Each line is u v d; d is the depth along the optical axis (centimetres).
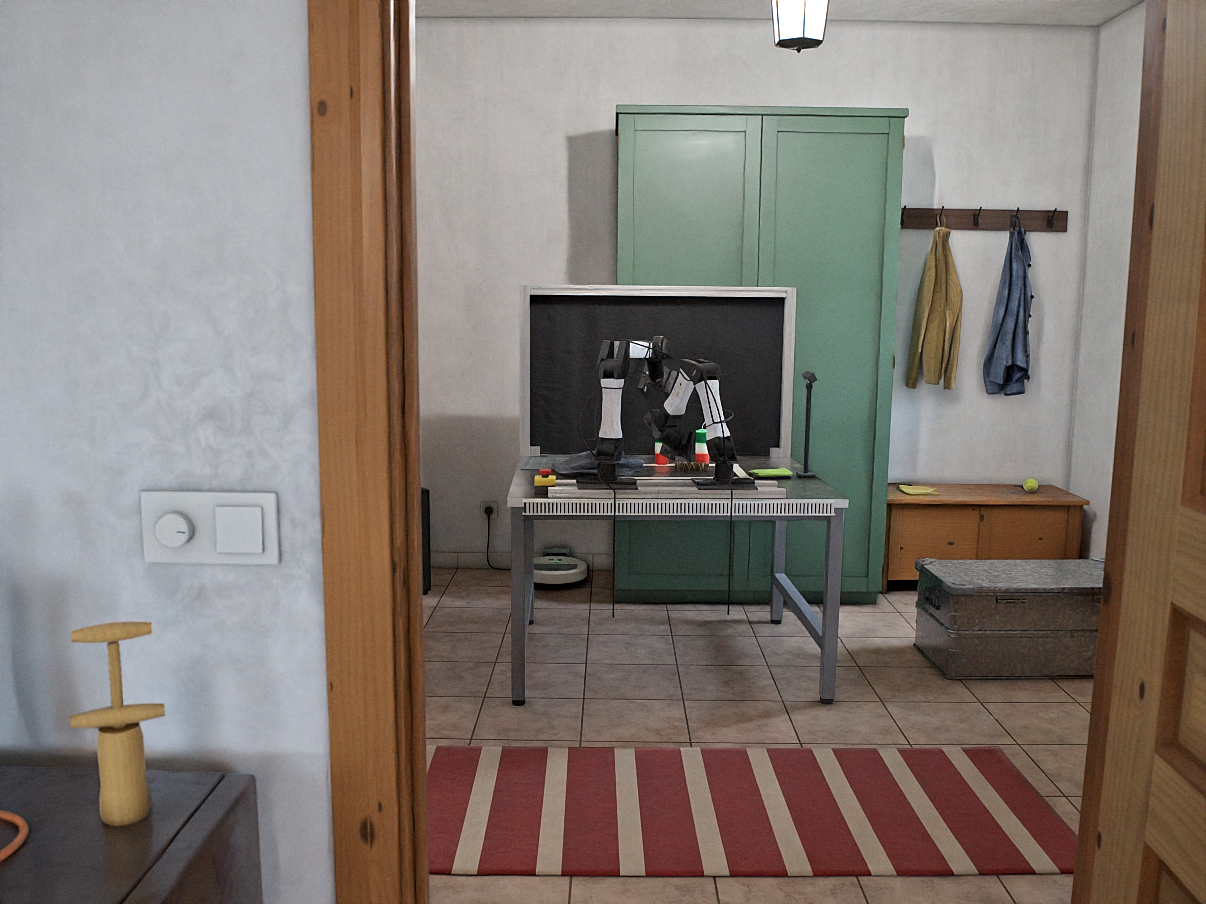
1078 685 362.9
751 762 300.3
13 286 109.1
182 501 111.5
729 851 251.2
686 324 417.7
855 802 276.7
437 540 515.2
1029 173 484.5
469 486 510.8
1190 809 96.0
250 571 113.5
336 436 109.3
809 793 281.8
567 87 481.7
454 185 489.1
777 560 426.8
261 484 112.0
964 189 486.1
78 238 108.3
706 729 324.9
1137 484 108.5
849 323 437.6
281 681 115.3
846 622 434.3
